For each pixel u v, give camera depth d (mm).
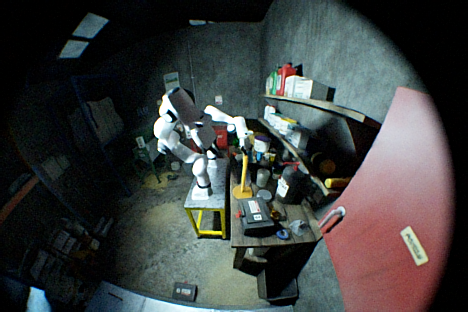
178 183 2576
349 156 415
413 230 76
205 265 1414
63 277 766
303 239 698
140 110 2007
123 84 1517
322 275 575
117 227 1831
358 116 187
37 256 597
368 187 202
